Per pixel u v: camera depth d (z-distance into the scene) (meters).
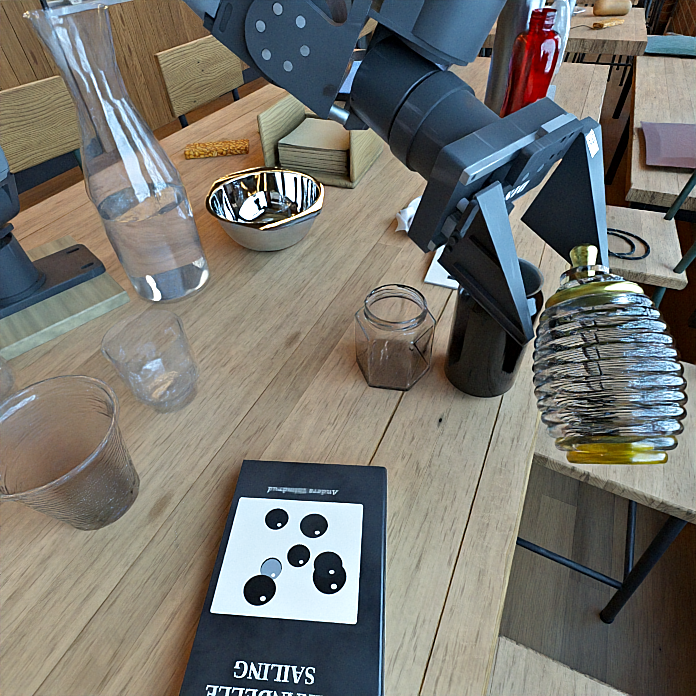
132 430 0.388
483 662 0.261
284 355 0.446
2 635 0.280
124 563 0.308
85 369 0.442
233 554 0.288
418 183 0.708
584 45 1.427
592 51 1.428
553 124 0.252
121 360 0.450
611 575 0.972
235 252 0.584
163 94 3.074
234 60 1.347
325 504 0.310
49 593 0.296
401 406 0.395
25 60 2.284
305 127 0.754
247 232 0.529
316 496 0.315
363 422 0.385
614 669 0.855
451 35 0.249
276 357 0.444
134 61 2.810
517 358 0.359
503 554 0.303
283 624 0.259
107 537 0.322
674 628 0.898
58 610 0.289
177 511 0.334
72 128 1.043
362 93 0.291
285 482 0.323
